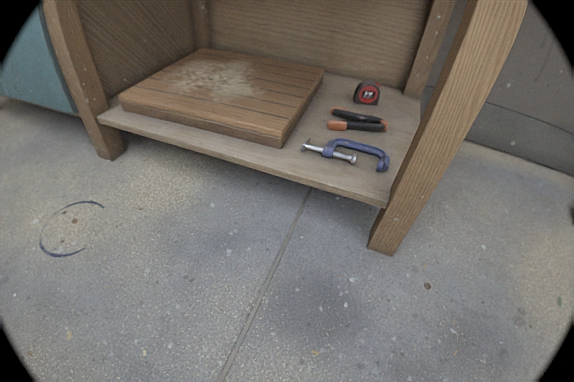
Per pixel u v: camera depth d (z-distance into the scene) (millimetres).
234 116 622
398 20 781
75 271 531
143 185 722
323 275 572
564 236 686
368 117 713
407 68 865
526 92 797
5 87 728
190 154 828
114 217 640
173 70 795
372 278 573
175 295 519
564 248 654
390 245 589
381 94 875
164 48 885
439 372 444
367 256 612
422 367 450
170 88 707
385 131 711
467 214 725
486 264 611
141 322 476
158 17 810
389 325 504
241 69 822
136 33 756
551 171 914
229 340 469
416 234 665
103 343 441
